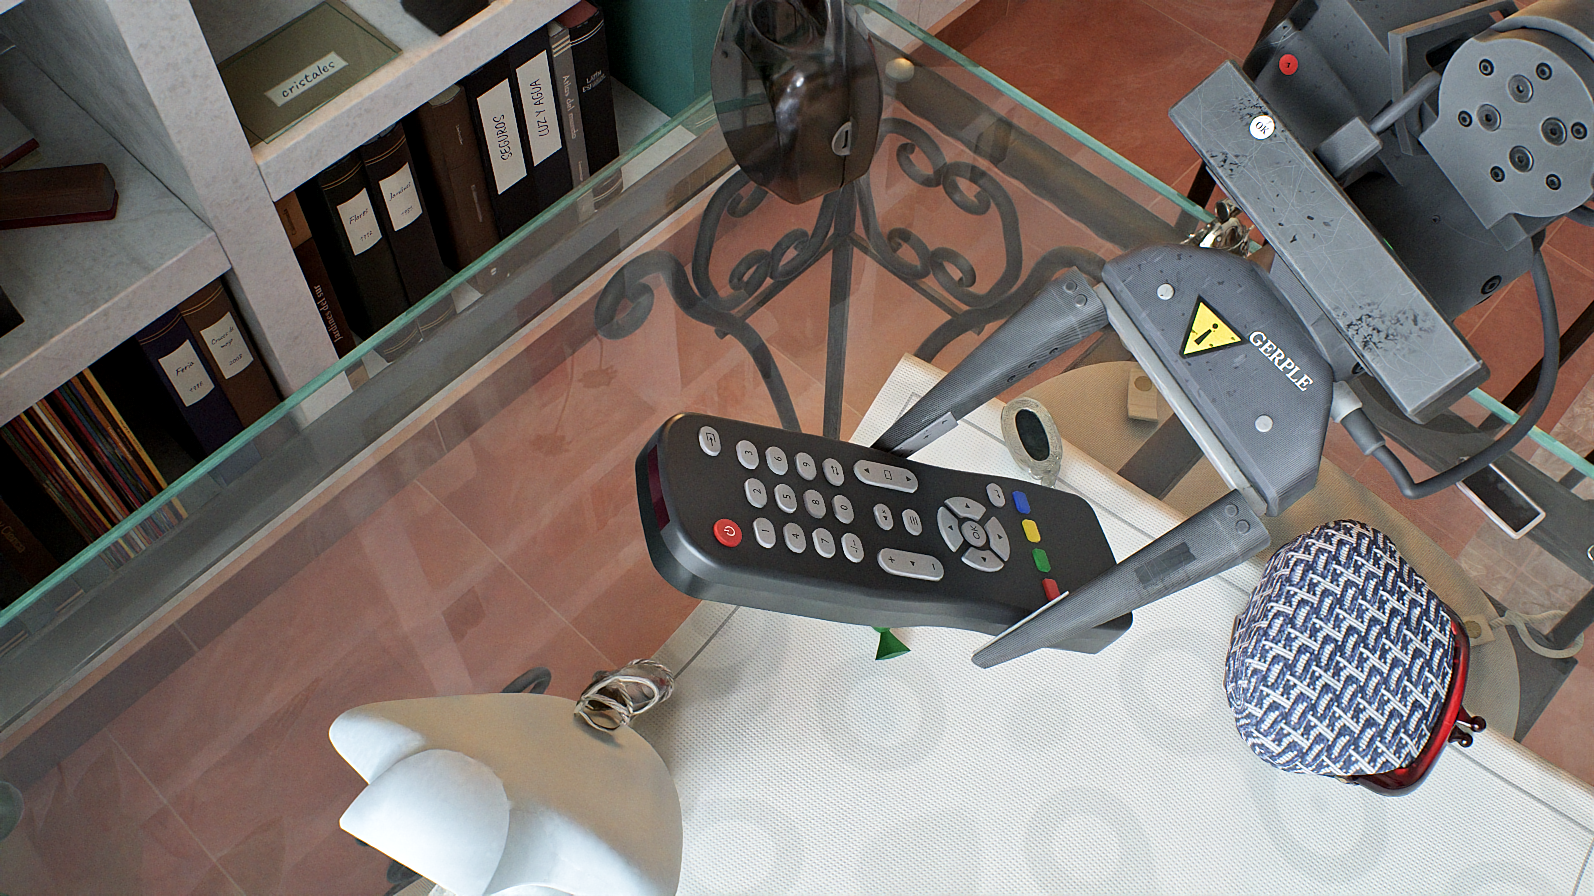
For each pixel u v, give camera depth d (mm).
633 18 1591
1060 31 1960
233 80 1175
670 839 511
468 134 1353
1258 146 437
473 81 1309
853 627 655
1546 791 619
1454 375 403
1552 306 499
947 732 629
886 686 640
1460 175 437
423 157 1393
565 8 1295
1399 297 413
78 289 1105
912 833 605
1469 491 696
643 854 484
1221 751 627
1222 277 490
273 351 1280
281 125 1149
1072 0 1994
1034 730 630
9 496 1423
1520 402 905
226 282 1236
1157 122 1871
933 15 1835
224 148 1093
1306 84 486
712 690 637
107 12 954
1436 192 466
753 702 634
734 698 635
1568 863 602
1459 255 465
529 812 462
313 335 1306
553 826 467
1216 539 477
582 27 1383
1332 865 601
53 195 1107
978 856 600
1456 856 603
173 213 1148
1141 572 482
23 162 1167
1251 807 614
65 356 1096
